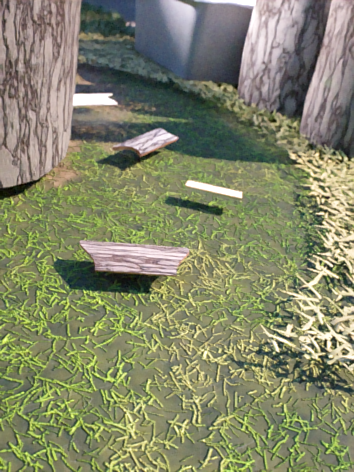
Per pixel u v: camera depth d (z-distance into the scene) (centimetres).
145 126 124.6
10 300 63.6
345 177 107.0
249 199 99.3
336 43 112.4
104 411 51.6
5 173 80.8
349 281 80.2
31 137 81.7
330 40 114.6
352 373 62.1
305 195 105.4
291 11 125.7
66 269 71.2
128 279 71.7
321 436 52.9
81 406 51.6
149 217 87.2
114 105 135.0
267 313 70.1
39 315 62.3
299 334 67.3
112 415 51.4
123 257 69.0
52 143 87.7
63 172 96.5
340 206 103.8
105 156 105.7
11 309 62.2
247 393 57.0
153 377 56.9
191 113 139.1
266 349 63.8
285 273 79.3
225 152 118.3
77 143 109.4
